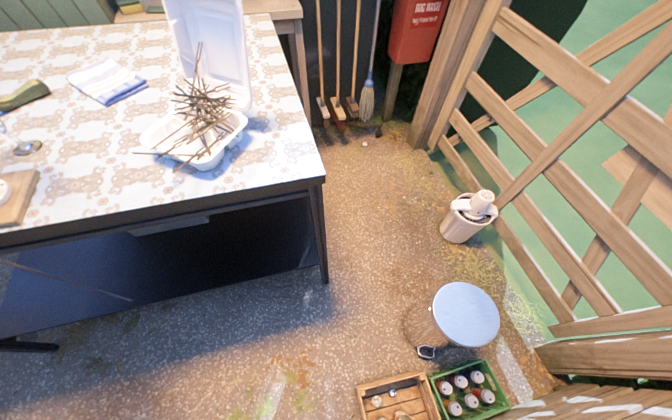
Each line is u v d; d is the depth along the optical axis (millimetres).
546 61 968
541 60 985
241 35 507
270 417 1090
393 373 1188
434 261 1481
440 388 1060
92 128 622
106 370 1155
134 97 688
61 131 613
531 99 1077
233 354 1205
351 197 1694
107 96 659
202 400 1112
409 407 1114
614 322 945
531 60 1021
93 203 514
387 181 1774
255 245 1223
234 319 1284
